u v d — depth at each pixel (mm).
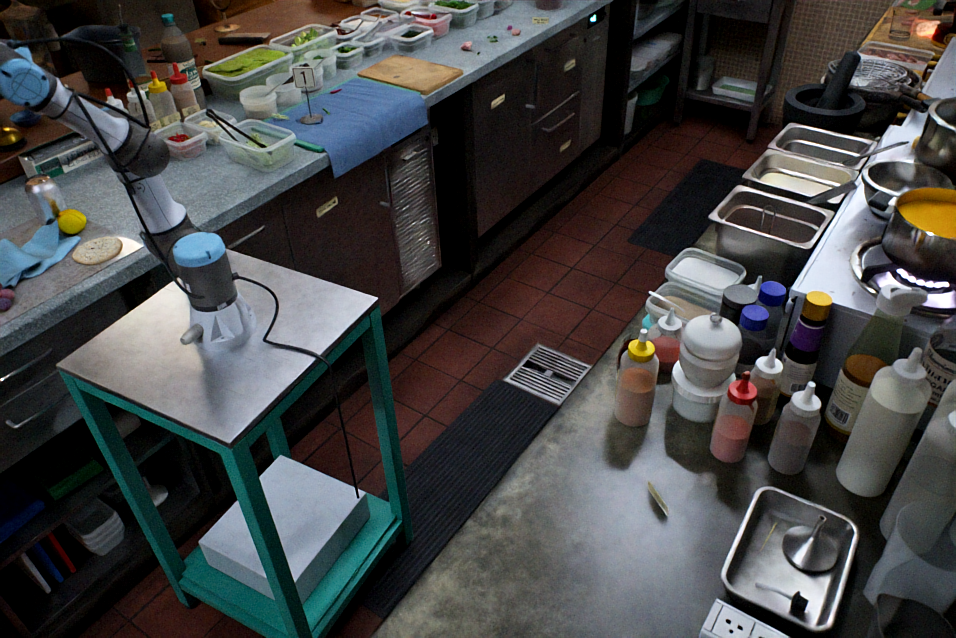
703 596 1127
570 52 3097
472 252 2930
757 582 1133
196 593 1861
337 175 2086
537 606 1122
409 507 2207
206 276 1373
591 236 3317
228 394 1362
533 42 2728
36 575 1858
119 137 1195
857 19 3648
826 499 1257
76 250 1675
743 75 4107
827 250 1461
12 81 1042
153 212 1390
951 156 1564
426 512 2194
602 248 3241
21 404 1583
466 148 2645
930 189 1384
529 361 2703
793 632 1080
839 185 1648
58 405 1657
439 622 1107
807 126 1993
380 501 2060
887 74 2337
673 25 4118
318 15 2795
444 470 2311
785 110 2053
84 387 1439
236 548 1824
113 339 1492
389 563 2065
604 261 3165
